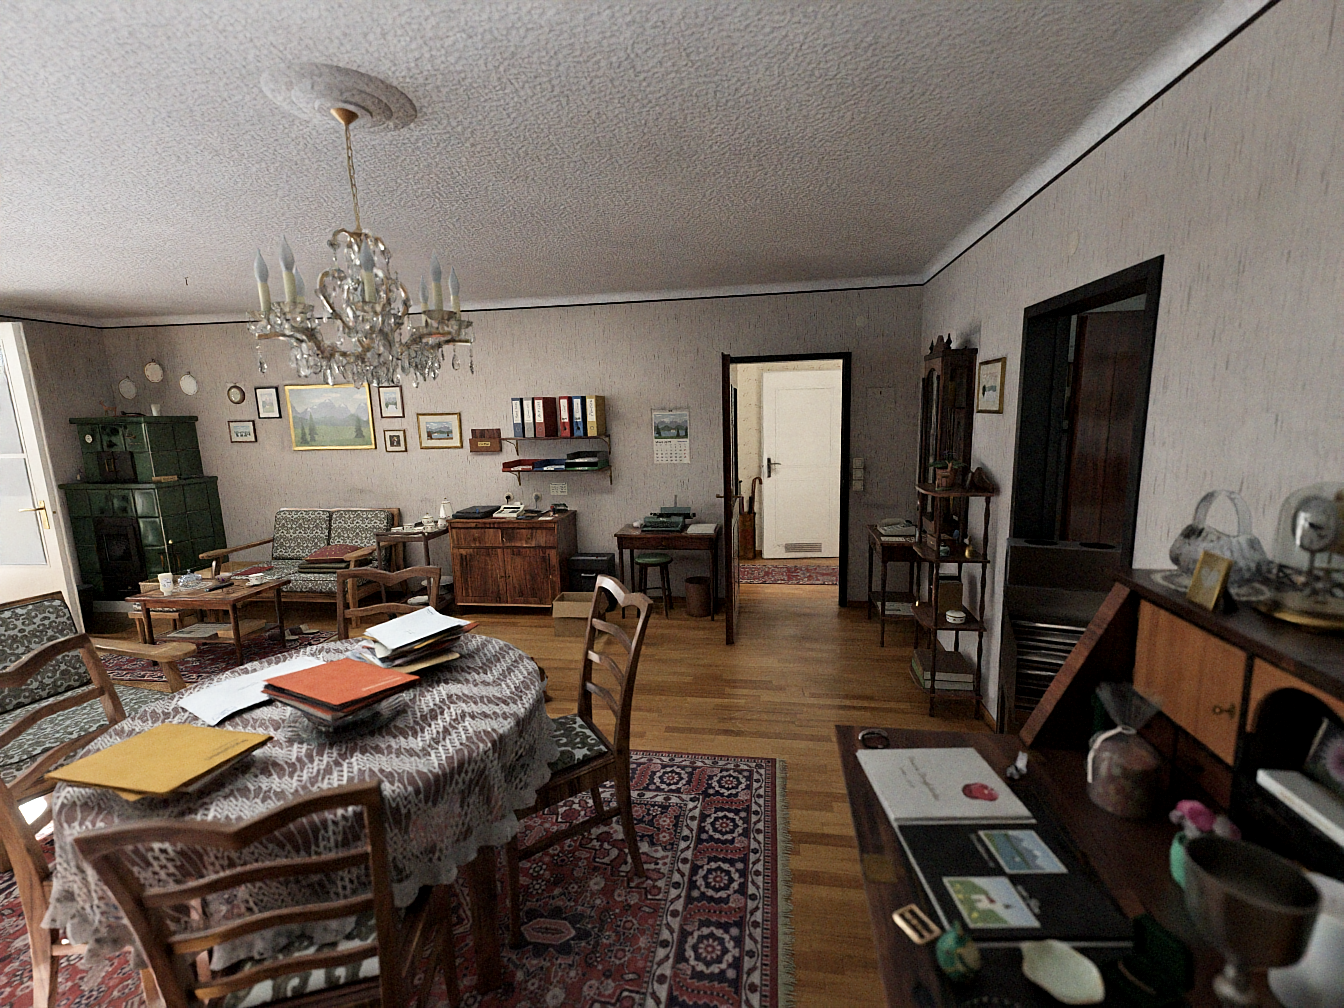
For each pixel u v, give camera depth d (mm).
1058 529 3616
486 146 2134
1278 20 1385
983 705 3225
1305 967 855
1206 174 1594
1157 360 1781
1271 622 1114
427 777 1466
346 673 1758
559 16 1451
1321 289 1265
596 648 4268
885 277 4511
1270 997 895
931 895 1073
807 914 2009
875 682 3636
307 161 2234
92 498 5293
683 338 4847
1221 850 781
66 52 1576
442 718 1745
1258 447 1419
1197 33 1599
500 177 2414
